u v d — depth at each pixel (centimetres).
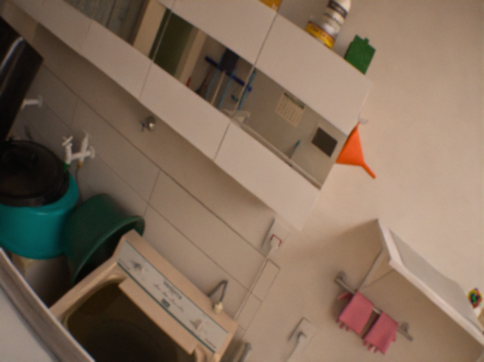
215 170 141.5
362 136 120.7
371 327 122.5
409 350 126.8
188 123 111.5
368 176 122.3
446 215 114.3
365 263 127.8
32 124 172.6
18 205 113.1
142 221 143.1
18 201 112.6
